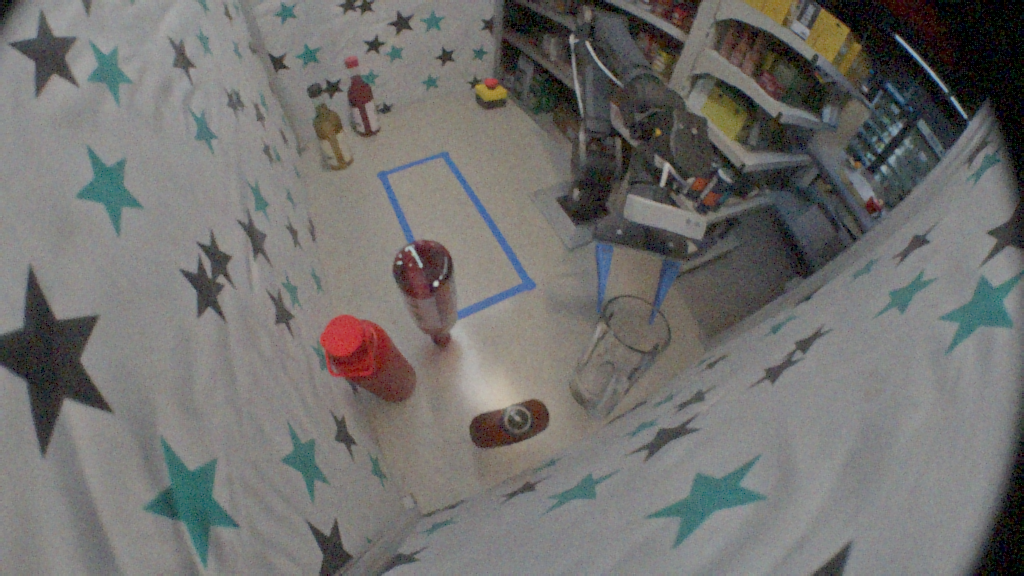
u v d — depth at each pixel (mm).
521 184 674
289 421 233
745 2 418
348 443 344
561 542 143
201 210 189
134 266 104
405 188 668
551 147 730
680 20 697
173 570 60
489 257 599
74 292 60
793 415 102
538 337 540
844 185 1064
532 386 508
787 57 510
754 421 132
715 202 1000
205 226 192
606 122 475
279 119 557
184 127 168
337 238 618
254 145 356
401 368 397
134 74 88
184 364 131
